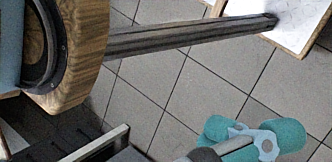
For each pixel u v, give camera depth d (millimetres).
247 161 182
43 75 399
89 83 421
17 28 387
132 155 1926
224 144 184
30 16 390
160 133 1898
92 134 2098
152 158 1986
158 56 1757
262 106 1520
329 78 1333
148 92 1862
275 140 190
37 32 391
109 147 2089
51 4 362
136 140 2017
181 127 1804
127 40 740
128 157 1905
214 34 981
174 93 1767
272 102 1488
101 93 2069
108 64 1969
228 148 181
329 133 1393
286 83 1431
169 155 1906
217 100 1637
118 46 727
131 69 1883
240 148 182
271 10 1207
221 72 1584
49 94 411
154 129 1913
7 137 2537
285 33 1203
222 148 181
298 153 1488
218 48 1558
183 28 880
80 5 349
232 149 181
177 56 1693
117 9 1818
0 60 390
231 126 234
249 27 1082
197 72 1655
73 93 408
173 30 851
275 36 1225
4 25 374
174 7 1625
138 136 1998
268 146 188
